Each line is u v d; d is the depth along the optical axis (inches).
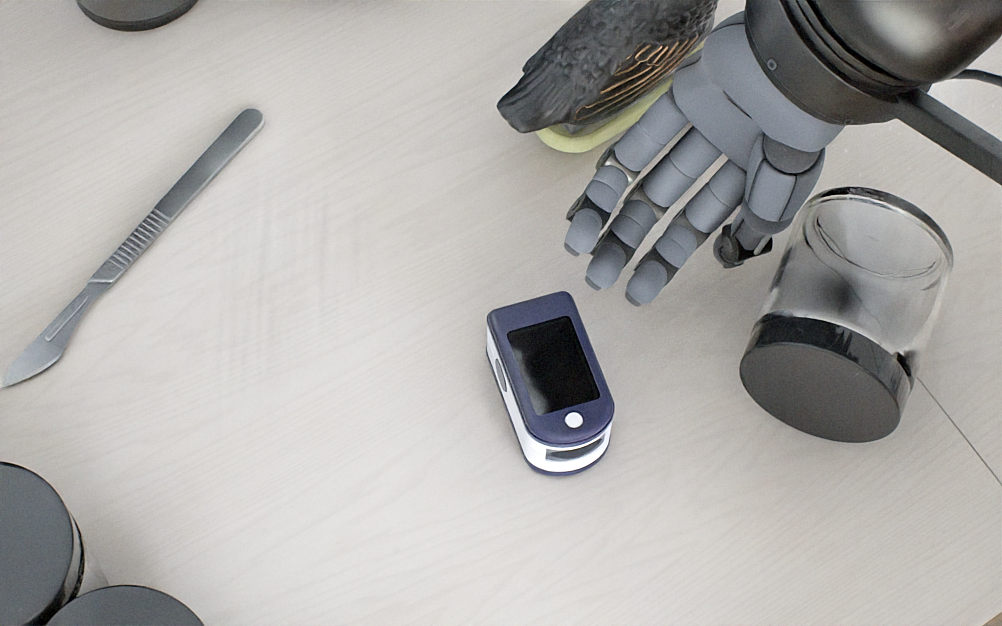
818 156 22.20
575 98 25.31
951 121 19.74
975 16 18.64
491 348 24.25
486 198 26.19
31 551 20.16
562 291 23.98
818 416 23.65
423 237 25.83
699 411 24.43
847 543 23.41
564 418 23.00
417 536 23.41
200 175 26.20
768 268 25.64
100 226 25.86
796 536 23.46
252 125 26.69
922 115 19.77
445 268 25.56
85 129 26.78
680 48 25.54
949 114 19.84
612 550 23.34
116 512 23.50
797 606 22.94
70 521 20.39
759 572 23.19
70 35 27.75
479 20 27.95
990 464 24.03
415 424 24.27
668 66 25.68
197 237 25.78
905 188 26.42
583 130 26.47
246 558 23.20
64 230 25.82
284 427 24.21
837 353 22.19
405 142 26.70
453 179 26.36
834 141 26.84
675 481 23.87
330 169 26.43
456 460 24.00
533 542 23.39
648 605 22.94
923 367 24.82
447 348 24.89
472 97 27.15
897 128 27.00
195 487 23.72
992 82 19.36
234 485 23.75
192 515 23.50
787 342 22.48
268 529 23.42
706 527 23.53
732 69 21.02
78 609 19.80
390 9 28.05
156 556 23.18
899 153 26.75
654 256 24.37
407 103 27.08
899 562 23.27
